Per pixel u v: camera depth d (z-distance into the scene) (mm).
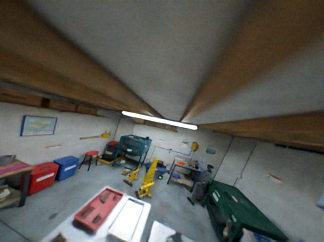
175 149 2710
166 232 789
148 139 2706
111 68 387
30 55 217
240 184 1683
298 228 903
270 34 76
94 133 2296
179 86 417
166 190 2016
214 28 162
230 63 120
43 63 246
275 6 68
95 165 2361
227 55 153
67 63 282
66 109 1389
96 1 160
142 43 227
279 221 1042
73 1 168
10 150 1160
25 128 1204
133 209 874
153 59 276
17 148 1208
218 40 181
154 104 955
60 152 1719
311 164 977
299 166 1056
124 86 558
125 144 2365
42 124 1341
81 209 754
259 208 1268
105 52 292
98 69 376
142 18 171
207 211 1702
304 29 68
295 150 1141
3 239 878
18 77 743
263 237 852
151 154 2876
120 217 781
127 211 843
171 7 146
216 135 2462
